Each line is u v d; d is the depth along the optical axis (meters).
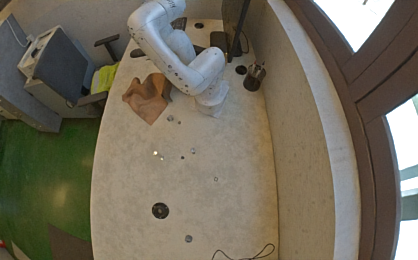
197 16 0.947
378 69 0.213
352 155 0.291
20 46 0.598
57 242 0.757
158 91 0.624
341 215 0.232
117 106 0.642
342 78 0.338
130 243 0.415
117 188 0.500
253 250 0.434
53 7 0.577
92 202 0.461
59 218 0.898
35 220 0.780
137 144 0.579
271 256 0.420
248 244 0.445
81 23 0.809
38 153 1.139
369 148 0.254
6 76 0.504
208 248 0.435
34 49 0.622
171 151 0.577
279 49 0.529
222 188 0.531
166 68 0.348
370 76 0.240
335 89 0.372
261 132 0.627
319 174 0.317
